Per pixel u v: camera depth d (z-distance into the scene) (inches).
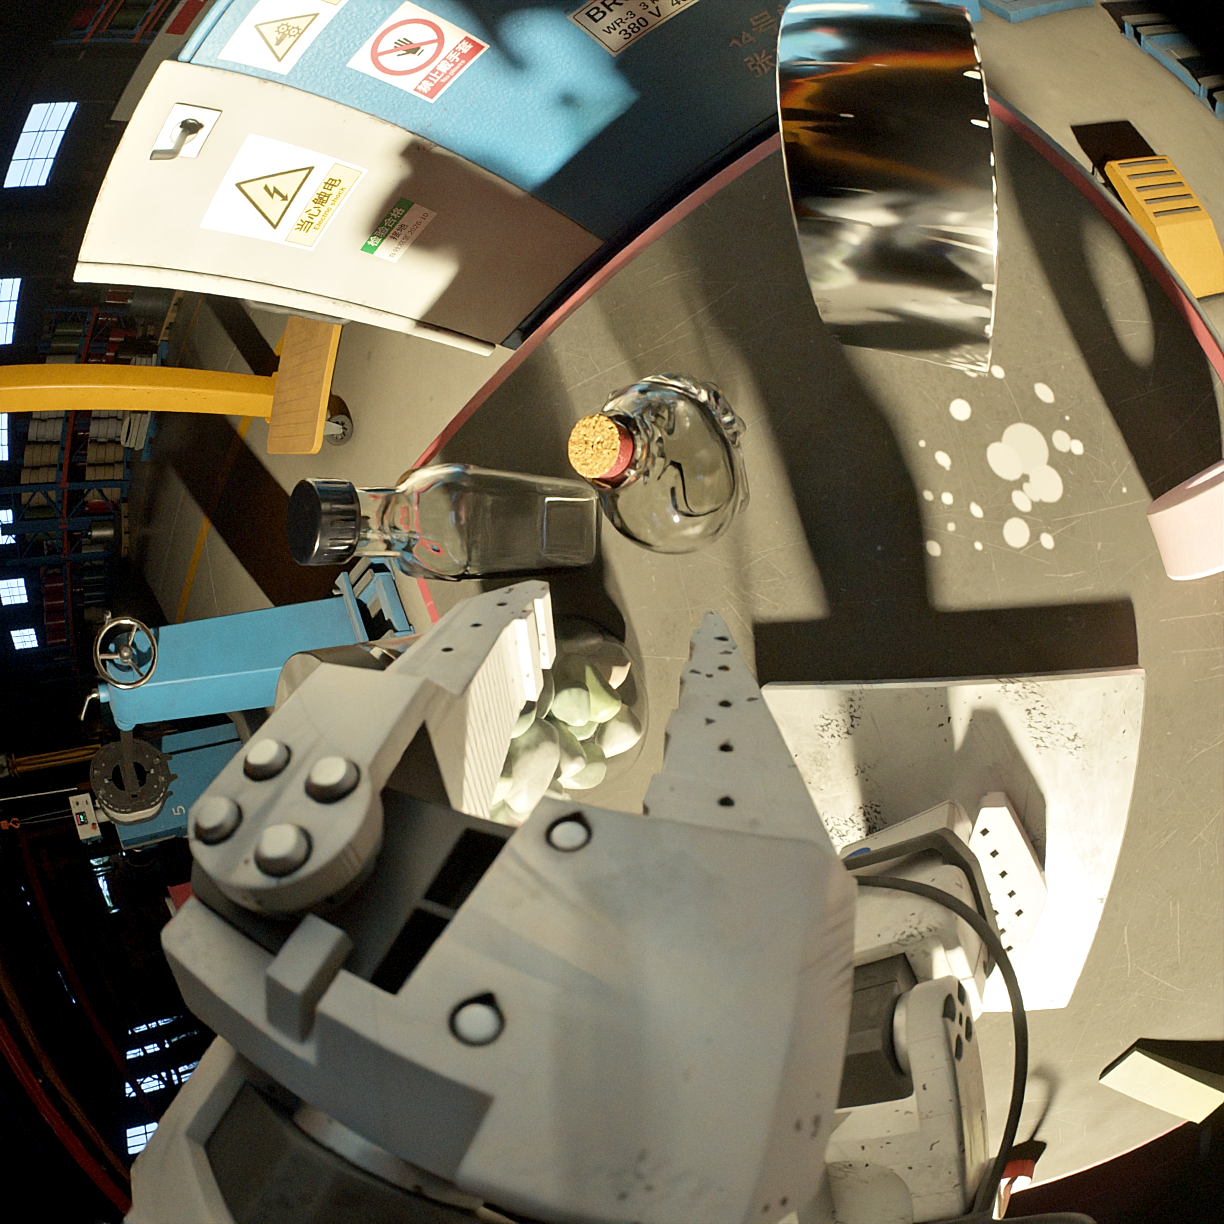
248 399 81.17
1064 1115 4.78
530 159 13.80
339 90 8.35
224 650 54.65
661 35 9.93
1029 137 4.86
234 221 10.50
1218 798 4.28
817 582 8.57
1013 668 6.81
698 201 8.96
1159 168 13.11
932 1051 2.50
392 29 7.11
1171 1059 3.27
